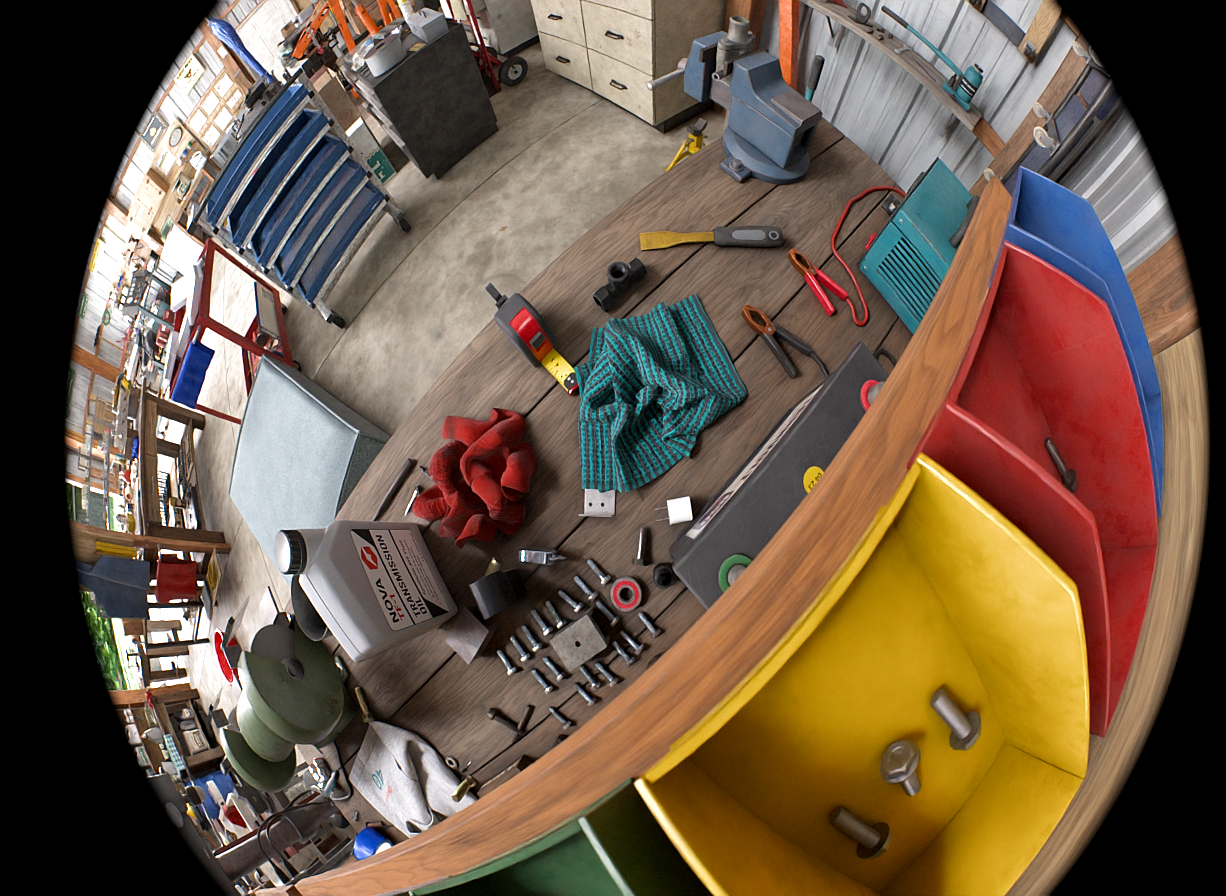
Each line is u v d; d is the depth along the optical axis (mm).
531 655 474
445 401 533
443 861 95
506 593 413
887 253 460
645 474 495
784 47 1082
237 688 312
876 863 84
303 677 319
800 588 113
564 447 516
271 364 1124
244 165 553
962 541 78
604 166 1645
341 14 1030
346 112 1191
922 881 63
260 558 1400
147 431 793
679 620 476
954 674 99
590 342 538
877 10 659
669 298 544
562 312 547
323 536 298
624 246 561
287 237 954
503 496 459
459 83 1290
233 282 1799
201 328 735
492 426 500
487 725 457
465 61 1201
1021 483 65
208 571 1174
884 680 102
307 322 1611
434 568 482
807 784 97
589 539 497
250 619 1338
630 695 116
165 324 1206
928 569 103
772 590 114
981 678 95
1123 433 56
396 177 1742
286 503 980
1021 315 103
